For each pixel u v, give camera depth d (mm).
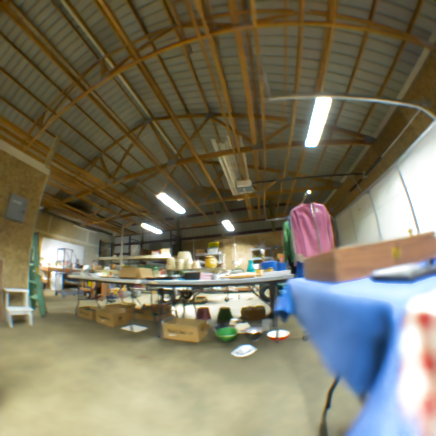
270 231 7869
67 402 468
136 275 2119
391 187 2473
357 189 3953
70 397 515
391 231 2622
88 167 5230
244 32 1861
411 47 854
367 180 3391
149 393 758
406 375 67
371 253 341
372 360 139
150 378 939
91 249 8054
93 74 2707
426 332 67
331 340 262
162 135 5609
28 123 2657
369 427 65
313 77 2308
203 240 8397
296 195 7374
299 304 545
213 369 1129
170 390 820
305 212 1938
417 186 1765
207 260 2457
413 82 1246
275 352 1332
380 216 2983
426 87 1006
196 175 8308
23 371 525
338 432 334
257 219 8131
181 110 4254
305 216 1920
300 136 4017
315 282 474
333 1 697
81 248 7365
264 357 1266
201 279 2126
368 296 168
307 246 1831
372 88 1898
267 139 3427
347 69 1838
